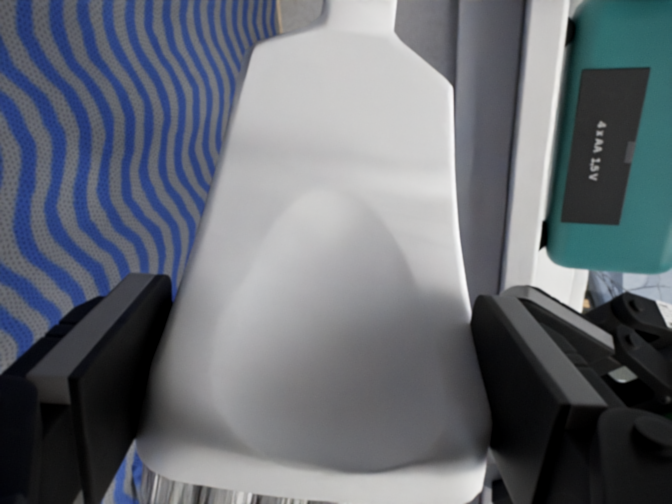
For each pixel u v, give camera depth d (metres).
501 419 0.082
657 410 0.159
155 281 0.089
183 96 0.283
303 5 0.409
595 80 0.355
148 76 0.254
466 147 0.408
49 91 0.199
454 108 0.399
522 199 0.364
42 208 0.200
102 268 0.234
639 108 0.354
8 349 0.191
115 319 0.075
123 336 0.074
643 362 0.153
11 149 0.185
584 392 0.066
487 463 0.120
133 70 0.243
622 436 0.057
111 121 0.232
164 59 0.265
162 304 0.092
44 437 0.056
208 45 0.303
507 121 0.390
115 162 0.236
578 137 0.374
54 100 0.201
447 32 0.385
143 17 0.247
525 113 0.338
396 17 0.392
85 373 0.062
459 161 0.414
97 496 0.068
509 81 0.377
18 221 0.190
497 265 0.444
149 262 0.266
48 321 0.207
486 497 0.503
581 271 0.571
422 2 0.382
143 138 0.254
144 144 0.255
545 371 0.071
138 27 0.245
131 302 0.081
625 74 0.348
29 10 0.188
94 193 0.225
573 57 0.364
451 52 0.391
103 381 0.068
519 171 0.356
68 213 0.212
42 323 0.204
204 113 0.304
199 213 0.307
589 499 0.059
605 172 0.379
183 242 0.293
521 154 0.350
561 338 0.089
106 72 0.227
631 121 0.359
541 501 0.069
